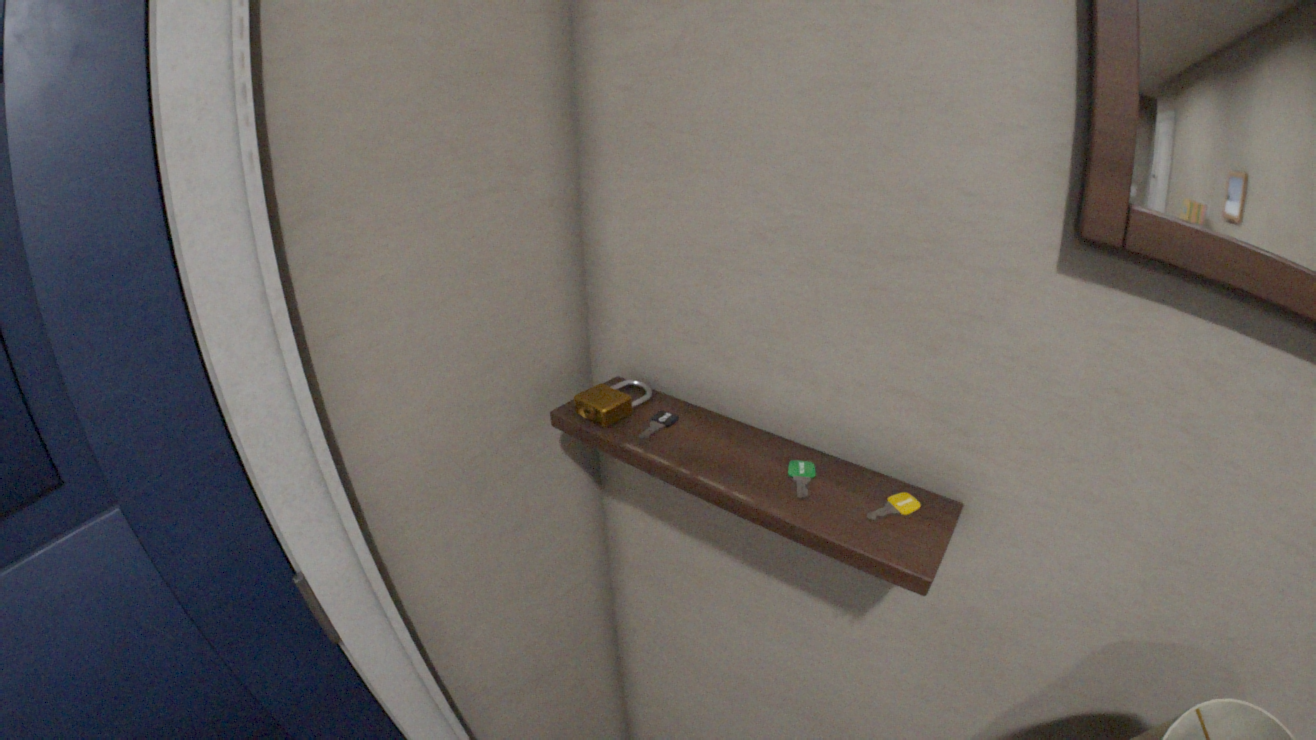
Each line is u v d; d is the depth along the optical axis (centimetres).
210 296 28.6
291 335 33.9
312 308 36.2
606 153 49.9
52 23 13.1
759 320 46.1
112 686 24.7
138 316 25.3
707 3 36.9
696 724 82.0
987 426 35.5
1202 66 15.3
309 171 32.7
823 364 43.5
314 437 37.2
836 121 34.9
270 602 37.7
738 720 72.9
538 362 56.6
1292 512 18.2
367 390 41.9
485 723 65.1
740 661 66.3
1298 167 12.7
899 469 41.9
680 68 41.1
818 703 59.3
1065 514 32.7
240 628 35.4
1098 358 28.1
